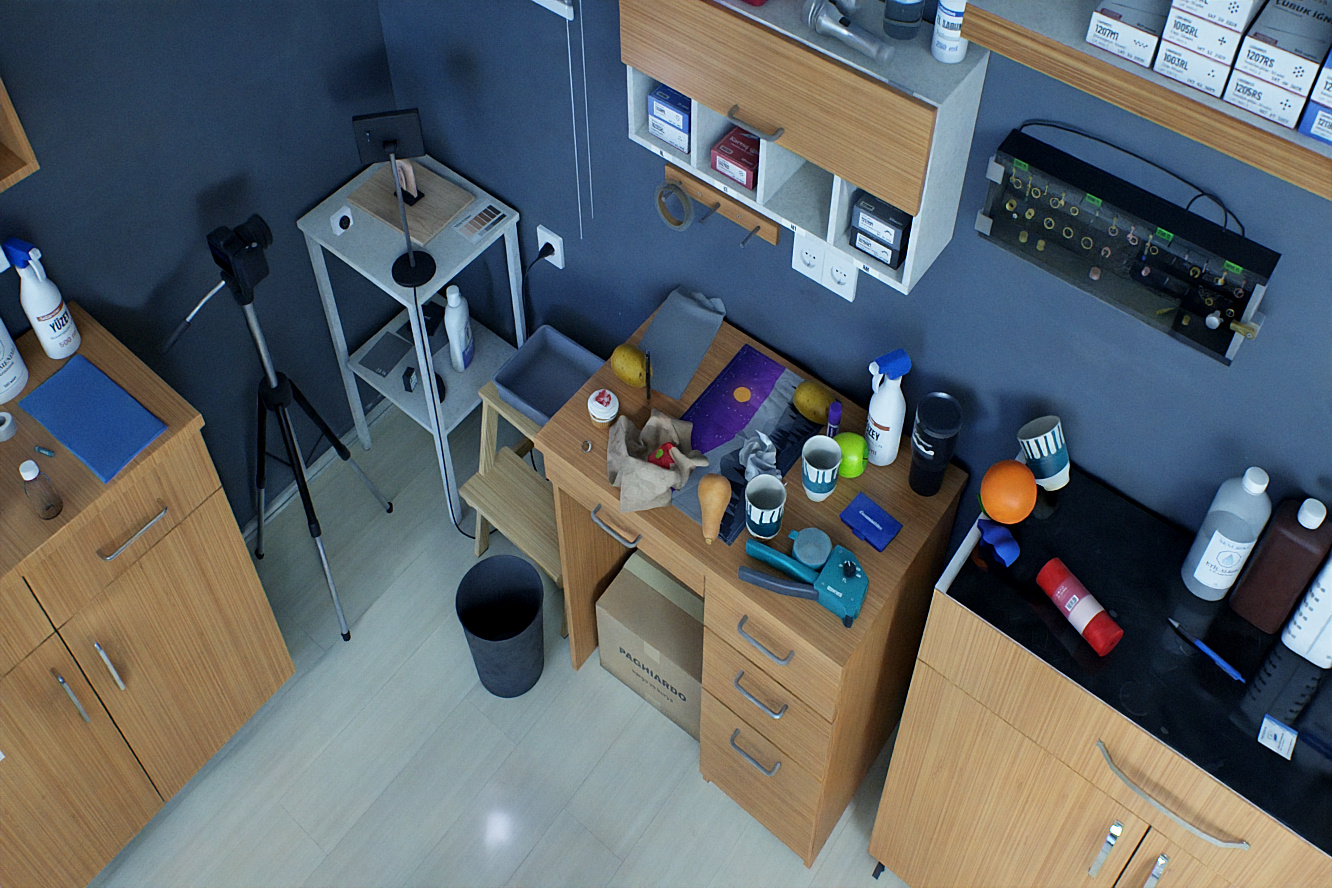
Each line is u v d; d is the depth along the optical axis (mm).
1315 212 1565
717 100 1944
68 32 2204
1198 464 1911
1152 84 1379
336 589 3081
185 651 2476
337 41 2754
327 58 2749
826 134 1823
